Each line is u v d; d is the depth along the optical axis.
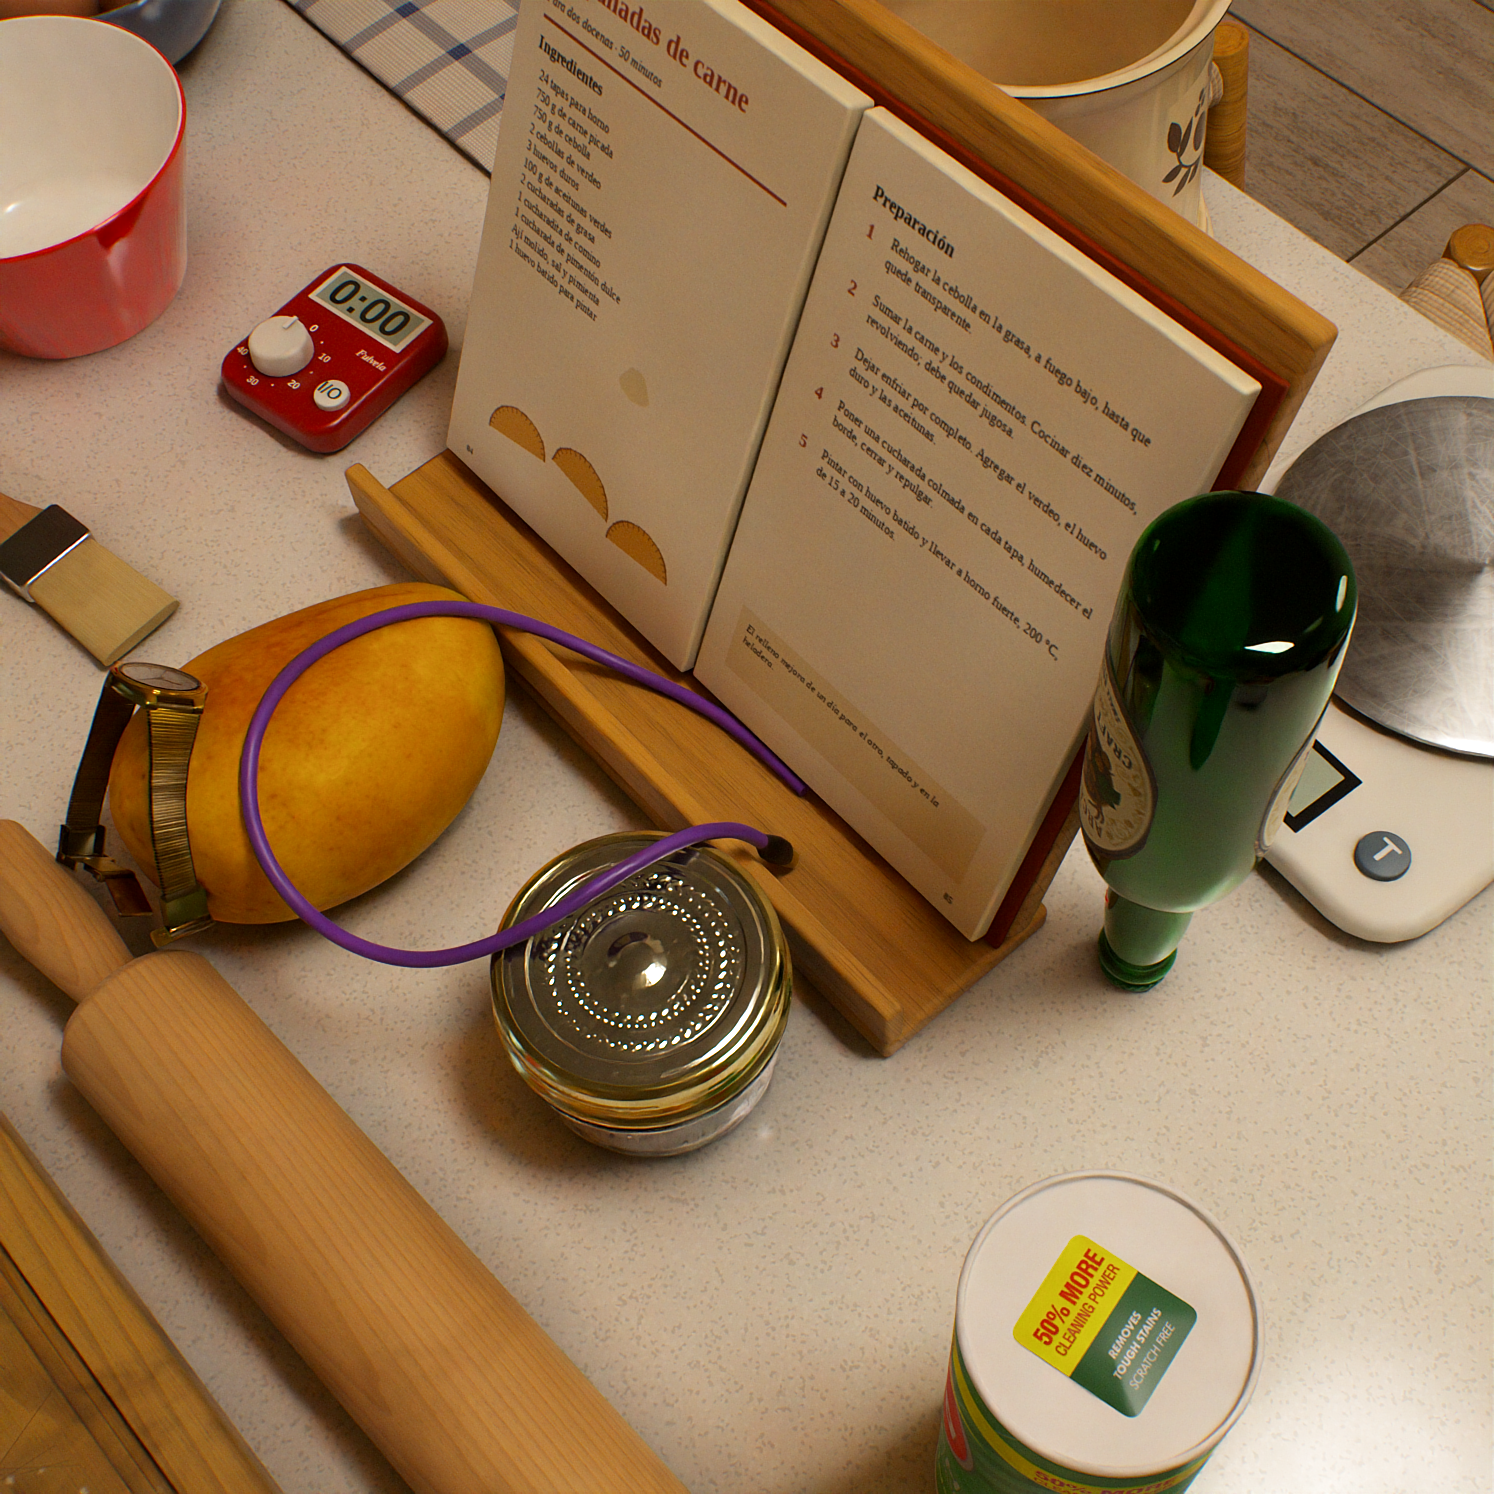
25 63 0.834
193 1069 0.607
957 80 0.549
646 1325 0.615
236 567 0.771
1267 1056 0.649
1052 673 0.585
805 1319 0.613
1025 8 0.810
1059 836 0.624
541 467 0.729
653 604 0.709
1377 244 2.029
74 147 0.860
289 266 0.851
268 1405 0.609
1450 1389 0.593
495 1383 0.555
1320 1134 0.634
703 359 0.643
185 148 0.796
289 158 0.885
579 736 0.712
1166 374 0.518
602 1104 0.582
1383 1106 0.638
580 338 0.686
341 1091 0.659
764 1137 0.644
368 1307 0.567
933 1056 0.655
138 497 0.792
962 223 0.550
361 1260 0.574
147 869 0.659
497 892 0.694
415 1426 0.554
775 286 0.608
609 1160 0.642
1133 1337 0.432
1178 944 0.670
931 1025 0.660
